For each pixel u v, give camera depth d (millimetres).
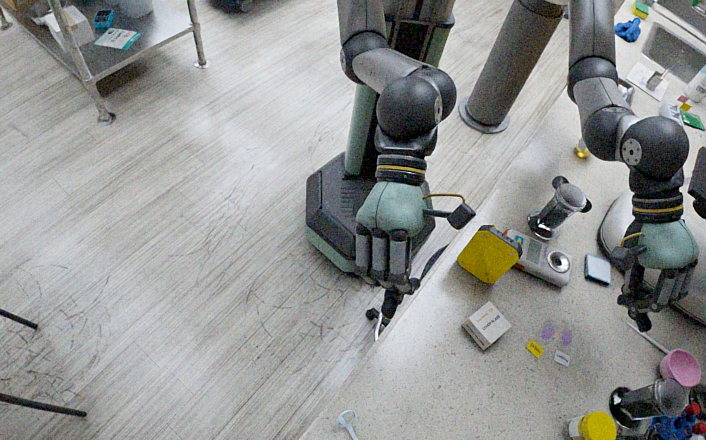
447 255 663
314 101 2132
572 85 711
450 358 571
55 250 1485
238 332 1437
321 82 2222
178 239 1594
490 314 584
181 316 1435
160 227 1610
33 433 1142
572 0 689
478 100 2112
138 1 1858
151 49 1826
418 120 426
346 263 1496
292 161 1892
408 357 563
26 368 1243
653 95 1037
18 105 1843
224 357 1383
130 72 2065
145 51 1805
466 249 615
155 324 1404
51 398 1211
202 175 1775
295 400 1344
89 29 1737
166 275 1507
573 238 722
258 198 1754
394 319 590
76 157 1728
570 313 638
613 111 486
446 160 2042
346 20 682
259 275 1564
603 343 617
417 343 576
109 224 1581
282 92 2134
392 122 434
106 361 1309
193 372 1340
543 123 886
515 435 525
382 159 443
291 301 1528
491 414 537
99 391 1254
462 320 605
